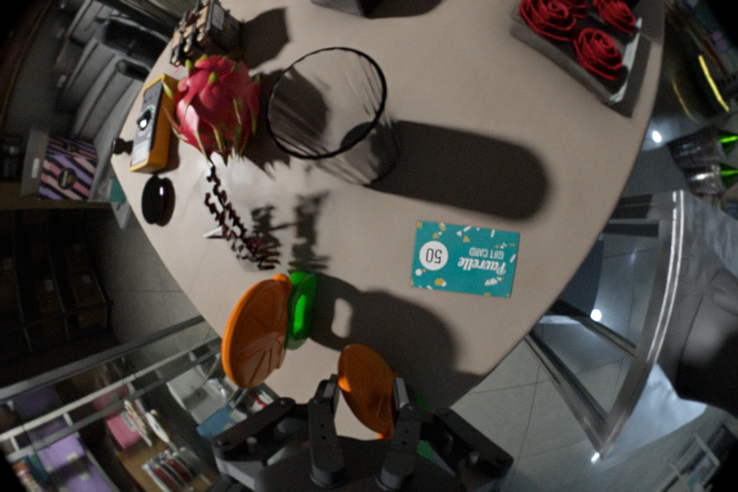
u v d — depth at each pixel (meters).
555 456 0.971
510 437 1.042
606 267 0.886
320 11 0.207
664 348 0.166
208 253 0.258
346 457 0.086
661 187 0.744
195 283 0.267
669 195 0.177
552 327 0.973
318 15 0.208
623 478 0.771
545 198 0.179
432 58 0.189
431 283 0.205
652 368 0.173
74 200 0.986
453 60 0.185
